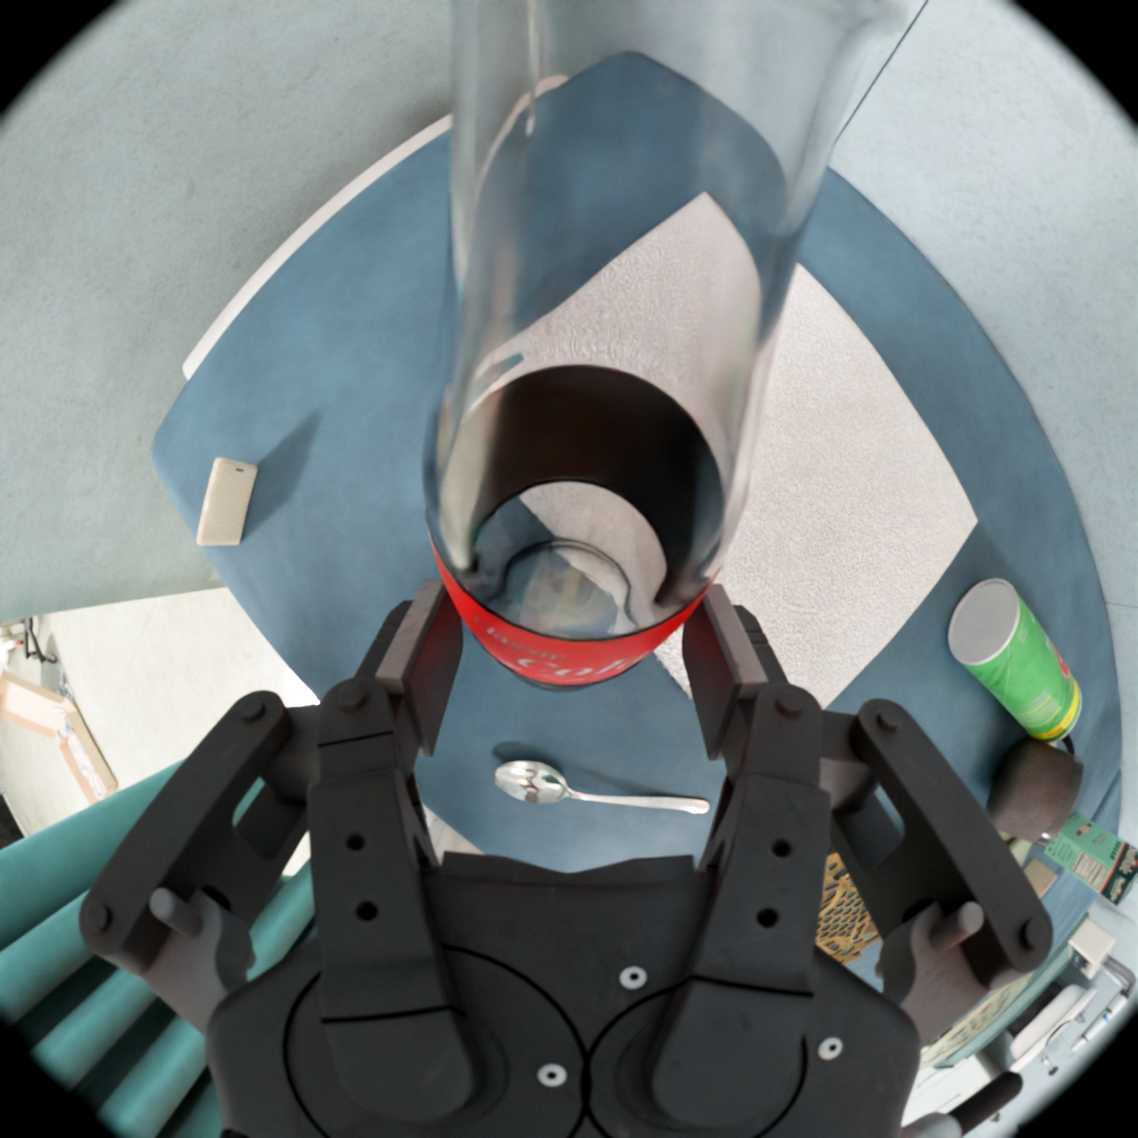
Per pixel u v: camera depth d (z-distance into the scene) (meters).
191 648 1.003
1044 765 0.193
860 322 0.246
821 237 0.243
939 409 0.247
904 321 0.244
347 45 0.199
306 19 0.133
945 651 0.256
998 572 0.252
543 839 0.269
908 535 0.244
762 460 0.245
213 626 0.997
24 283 0.116
